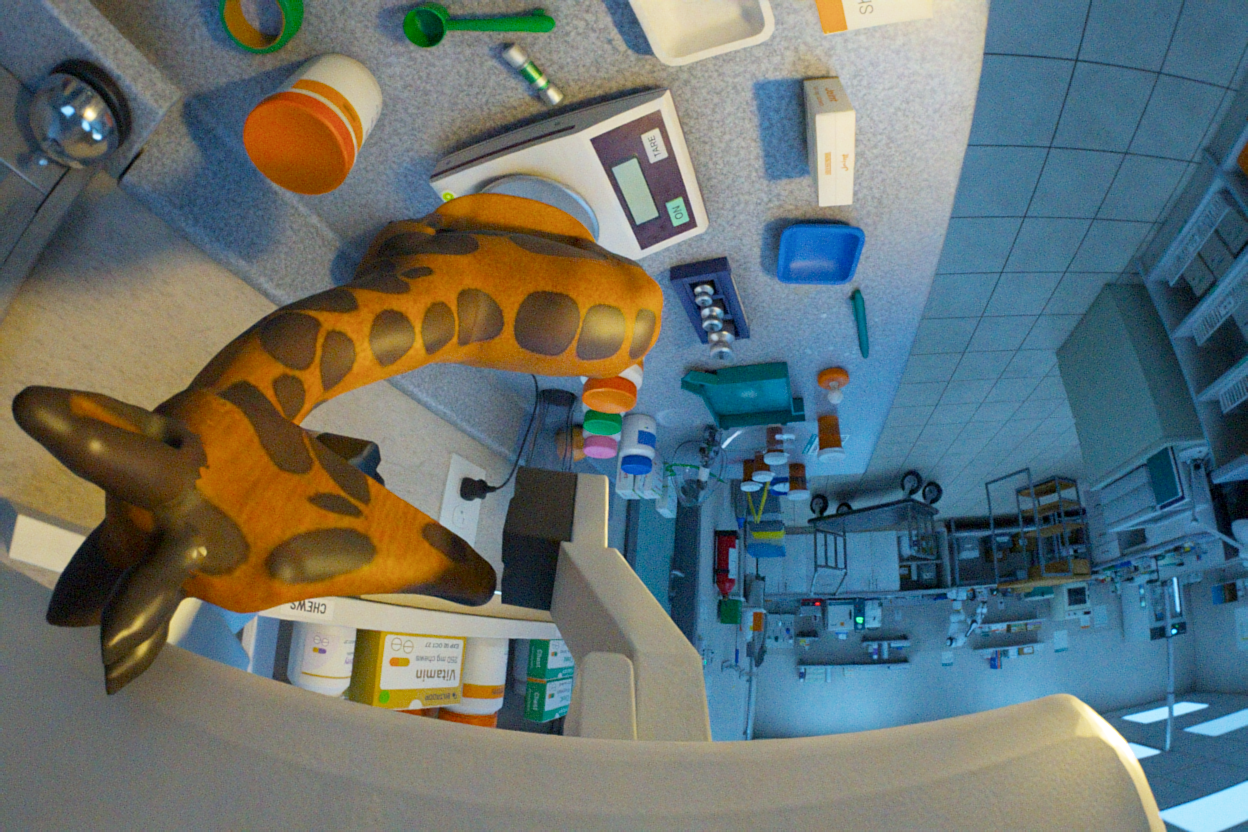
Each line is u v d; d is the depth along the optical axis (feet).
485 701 1.325
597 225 1.179
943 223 1.207
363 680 0.973
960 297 5.432
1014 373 6.881
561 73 0.924
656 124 0.971
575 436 2.810
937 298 5.539
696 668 0.165
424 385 1.902
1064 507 11.751
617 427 2.111
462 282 0.327
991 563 17.098
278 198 1.187
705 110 1.001
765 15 0.705
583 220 1.166
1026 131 3.068
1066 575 10.175
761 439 2.910
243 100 0.872
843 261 1.395
